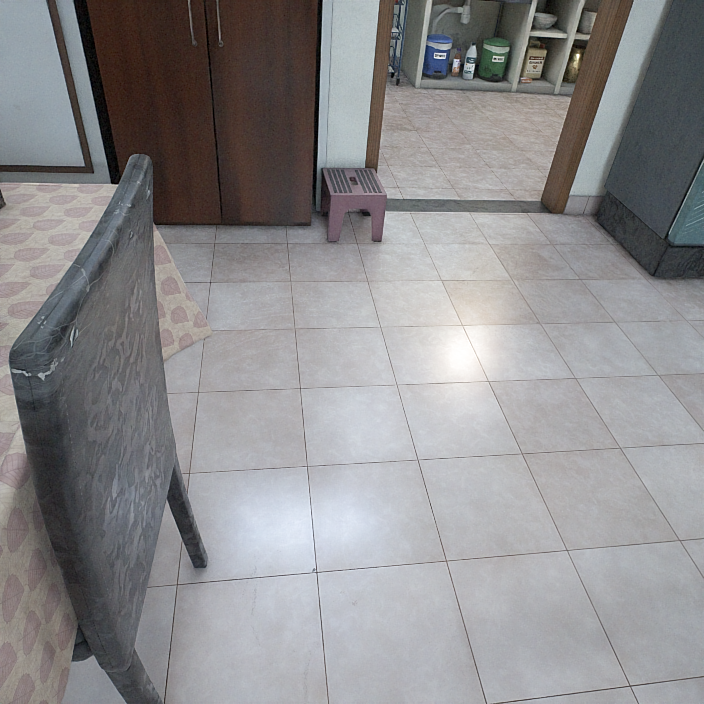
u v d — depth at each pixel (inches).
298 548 51.98
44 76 85.25
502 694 43.73
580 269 96.67
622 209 103.31
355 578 50.15
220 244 93.72
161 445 36.30
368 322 80.03
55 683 24.32
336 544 52.60
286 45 81.50
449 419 66.38
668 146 90.92
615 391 72.61
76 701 41.13
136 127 85.64
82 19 84.50
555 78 185.37
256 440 61.59
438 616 48.09
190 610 46.85
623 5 90.61
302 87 85.41
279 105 86.61
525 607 49.30
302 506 55.52
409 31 184.29
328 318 80.02
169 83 82.14
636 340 81.73
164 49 79.30
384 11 86.55
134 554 30.40
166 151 88.30
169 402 64.98
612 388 73.03
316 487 57.40
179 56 80.02
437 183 120.87
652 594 51.19
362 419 65.28
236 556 50.89
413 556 52.26
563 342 79.96
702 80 83.54
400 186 118.09
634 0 90.54
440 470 60.36
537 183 125.29
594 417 68.56
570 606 49.70
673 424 68.70
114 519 25.84
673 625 49.09
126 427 26.50
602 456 63.74
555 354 77.66
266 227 99.55
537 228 107.72
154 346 32.21
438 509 56.49
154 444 33.97
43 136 90.59
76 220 35.90
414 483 58.76
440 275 91.52
